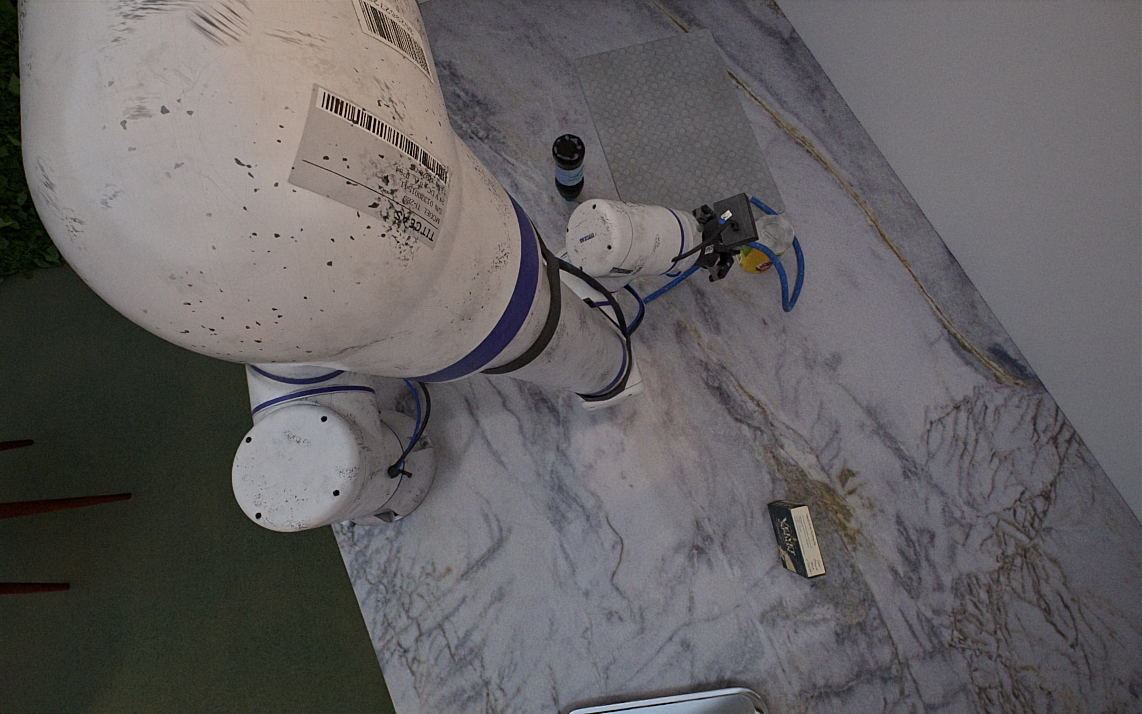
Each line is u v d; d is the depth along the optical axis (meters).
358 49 0.153
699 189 1.029
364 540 0.859
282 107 0.133
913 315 0.977
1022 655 0.836
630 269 0.649
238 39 0.132
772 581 0.856
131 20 0.128
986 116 0.836
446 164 0.178
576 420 0.915
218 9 0.133
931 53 0.875
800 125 1.076
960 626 0.845
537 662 0.819
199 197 0.129
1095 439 0.901
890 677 0.824
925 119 0.938
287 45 0.137
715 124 1.068
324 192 0.140
